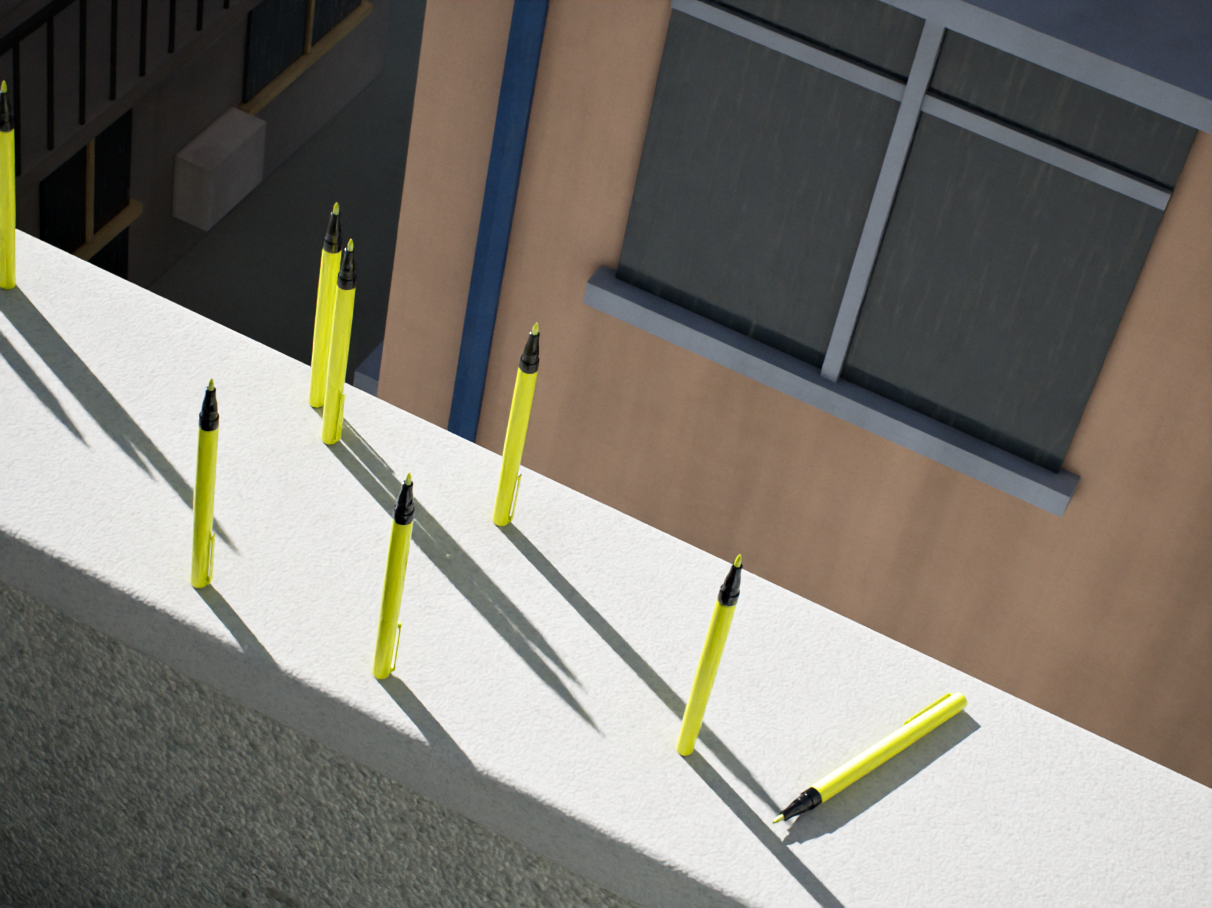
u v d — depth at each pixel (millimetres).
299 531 1155
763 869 1053
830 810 1084
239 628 1104
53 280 1257
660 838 1056
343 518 1166
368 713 1083
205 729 1181
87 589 1121
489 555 1164
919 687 1148
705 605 1164
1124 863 1089
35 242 1277
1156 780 1129
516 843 1120
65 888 1334
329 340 1189
